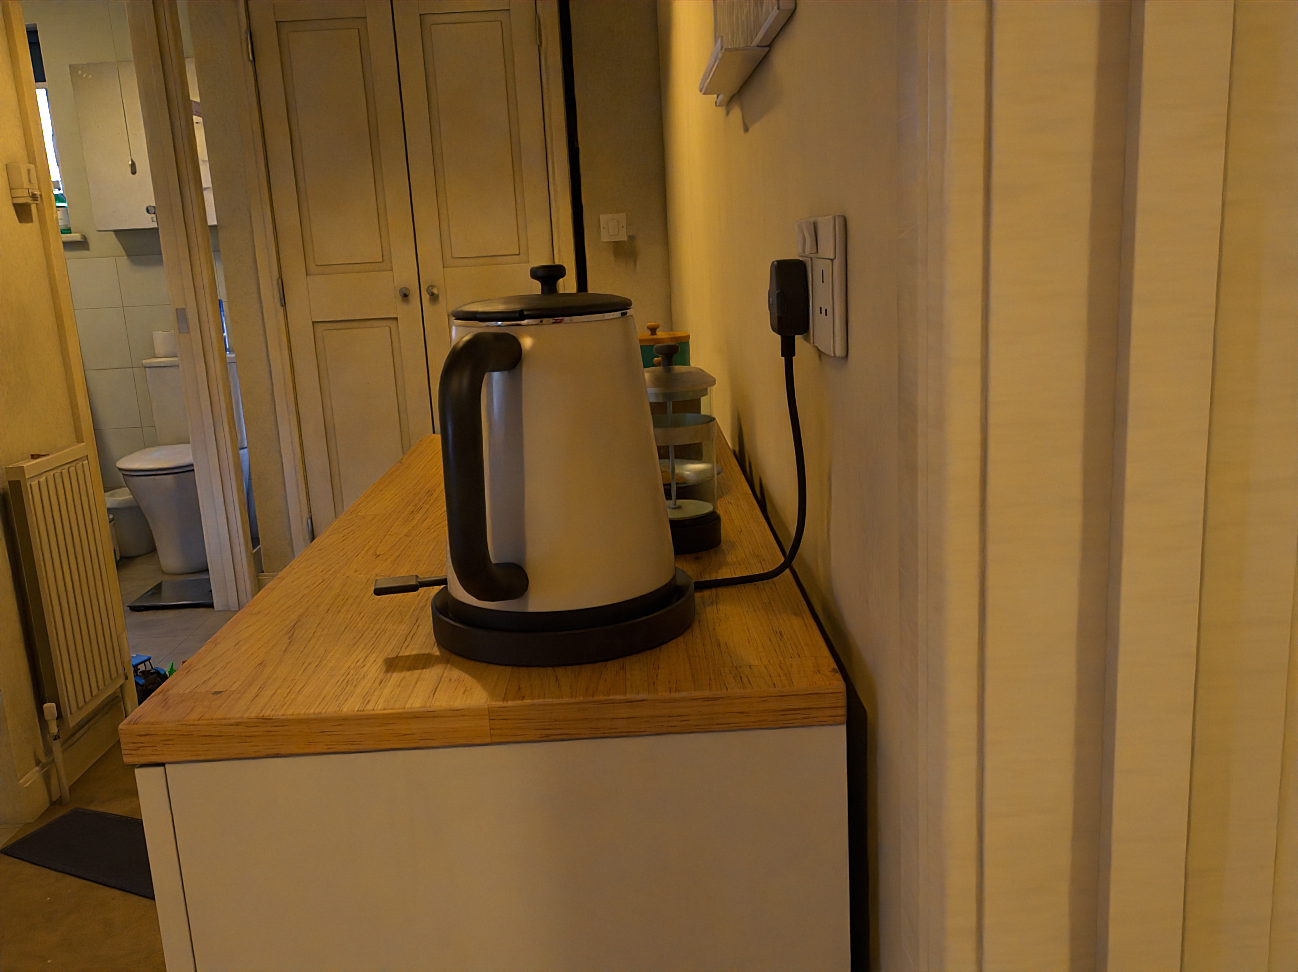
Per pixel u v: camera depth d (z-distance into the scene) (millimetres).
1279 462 431
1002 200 409
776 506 1120
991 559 438
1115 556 432
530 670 698
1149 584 428
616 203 3788
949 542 440
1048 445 428
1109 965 464
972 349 423
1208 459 430
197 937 686
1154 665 436
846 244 684
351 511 1161
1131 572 427
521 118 3630
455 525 640
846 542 741
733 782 668
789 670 675
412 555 979
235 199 3771
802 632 738
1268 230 412
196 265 3621
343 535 1063
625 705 653
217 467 3752
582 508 699
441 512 1134
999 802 461
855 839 772
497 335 666
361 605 847
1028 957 476
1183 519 423
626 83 3705
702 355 2217
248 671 724
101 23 4440
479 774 665
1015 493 432
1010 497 433
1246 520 436
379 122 3627
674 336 1492
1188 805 462
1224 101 391
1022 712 452
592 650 700
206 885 679
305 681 701
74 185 4571
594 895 683
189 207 3581
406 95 3611
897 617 601
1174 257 402
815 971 697
